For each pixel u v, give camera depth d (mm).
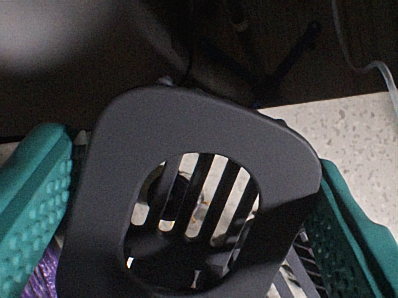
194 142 86
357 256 78
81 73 559
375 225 89
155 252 125
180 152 86
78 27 568
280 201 98
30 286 162
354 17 1111
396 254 81
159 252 125
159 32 940
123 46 718
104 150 82
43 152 81
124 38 728
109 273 96
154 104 80
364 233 84
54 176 78
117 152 83
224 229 176
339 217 89
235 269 105
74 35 554
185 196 119
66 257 92
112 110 79
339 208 93
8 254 60
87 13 600
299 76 1108
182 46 1111
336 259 86
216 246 130
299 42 1019
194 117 83
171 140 84
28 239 66
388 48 1100
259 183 94
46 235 76
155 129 83
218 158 178
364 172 175
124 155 84
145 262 125
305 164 95
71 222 88
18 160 76
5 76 408
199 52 1127
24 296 159
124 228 92
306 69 1108
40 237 73
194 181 116
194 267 131
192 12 474
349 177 175
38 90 459
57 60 505
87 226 89
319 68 1106
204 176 116
